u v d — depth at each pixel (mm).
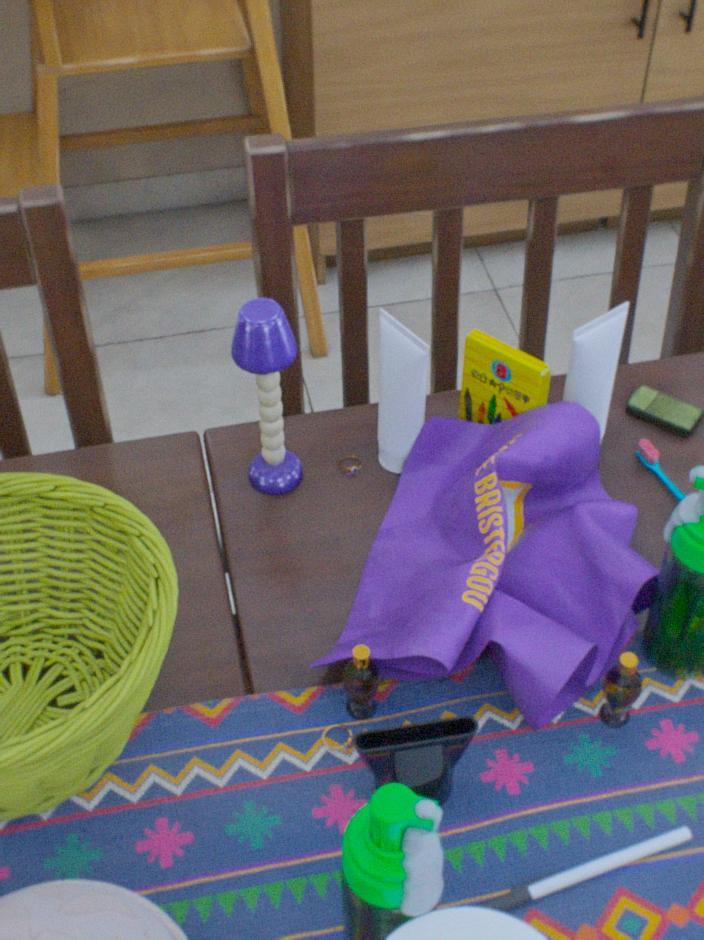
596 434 893
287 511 932
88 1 1925
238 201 2527
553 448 865
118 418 2087
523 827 750
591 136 1012
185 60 1819
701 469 714
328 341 2220
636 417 998
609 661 815
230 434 990
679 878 727
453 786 769
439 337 1118
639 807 758
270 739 792
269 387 877
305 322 2145
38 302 2306
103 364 2183
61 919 629
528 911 714
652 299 2292
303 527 920
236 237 2442
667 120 1014
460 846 742
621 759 781
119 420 2084
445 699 811
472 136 993
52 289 965
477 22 1994
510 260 2380
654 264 2366
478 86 2077
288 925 709
